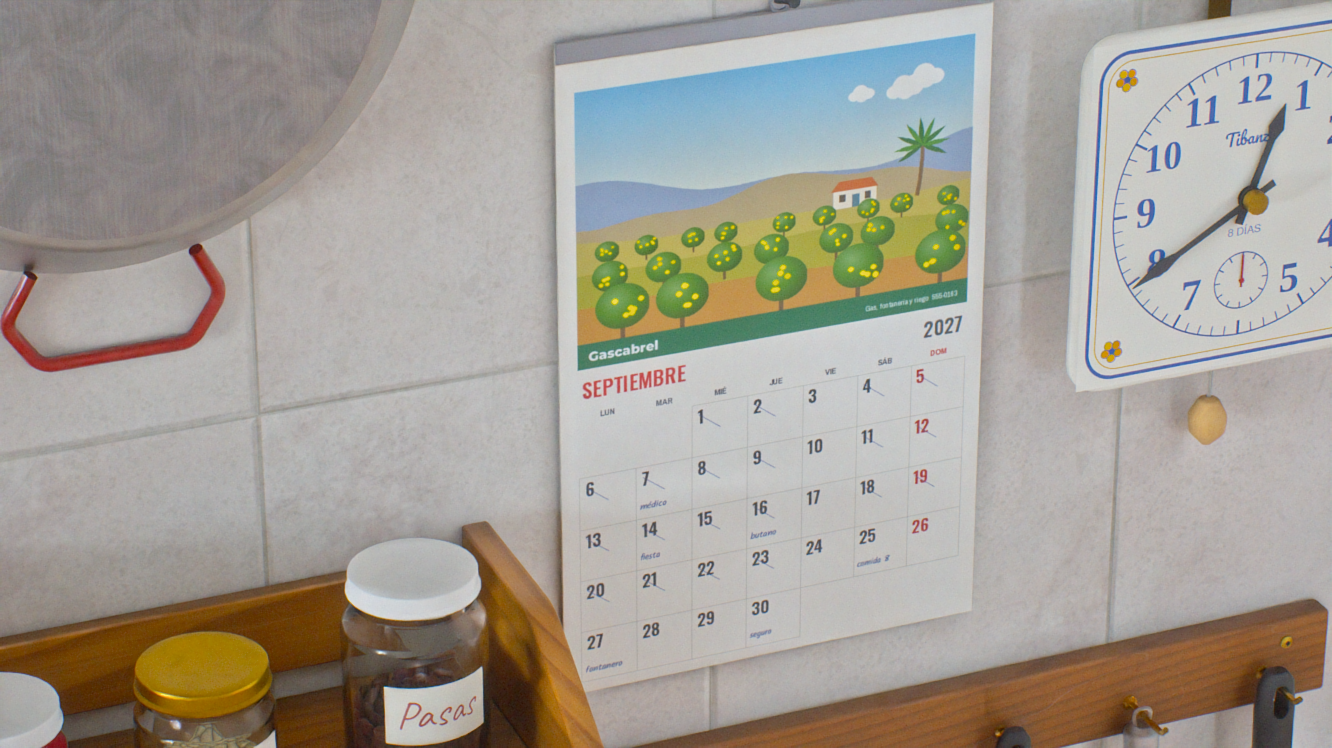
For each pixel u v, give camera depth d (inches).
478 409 74.57
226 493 73.00
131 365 71.12
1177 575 83.48
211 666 69.65
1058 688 82.41
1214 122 76.91
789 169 75.10
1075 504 81.55
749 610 78.85
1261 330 79.55
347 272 72.22
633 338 75.14
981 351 78.98
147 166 67.43
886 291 77.16
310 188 71.22
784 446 77.61
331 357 72.79
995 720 82.04
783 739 79.89
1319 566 85.06
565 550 76.41
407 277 72.79
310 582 74.12
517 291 73.90
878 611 80.22
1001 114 76.90
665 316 75.24
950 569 80.57
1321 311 80.01
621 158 73.45
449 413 74.34
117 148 67.06
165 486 72.40
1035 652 82.68
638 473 76.42
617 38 72.36
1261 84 77.02
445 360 73.84
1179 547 83.19
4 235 66.86
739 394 76.67
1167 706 83.89
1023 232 78.24
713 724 79.88
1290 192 78.42
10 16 65.28
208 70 67.18
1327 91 77.77
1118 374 78.47
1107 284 77.44
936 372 78.45
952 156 76.55
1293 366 82.53
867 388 77.90
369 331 72.91
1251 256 78.66
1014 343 79.24
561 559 76.53
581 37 72.31
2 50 65.46
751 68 73.86
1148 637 83.53
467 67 71.57
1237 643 84.01
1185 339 78.82
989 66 76.08
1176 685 83.76
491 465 75.19
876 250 76.68
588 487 76.06
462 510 75.32
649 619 77.90
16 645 71.85
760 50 73.78
